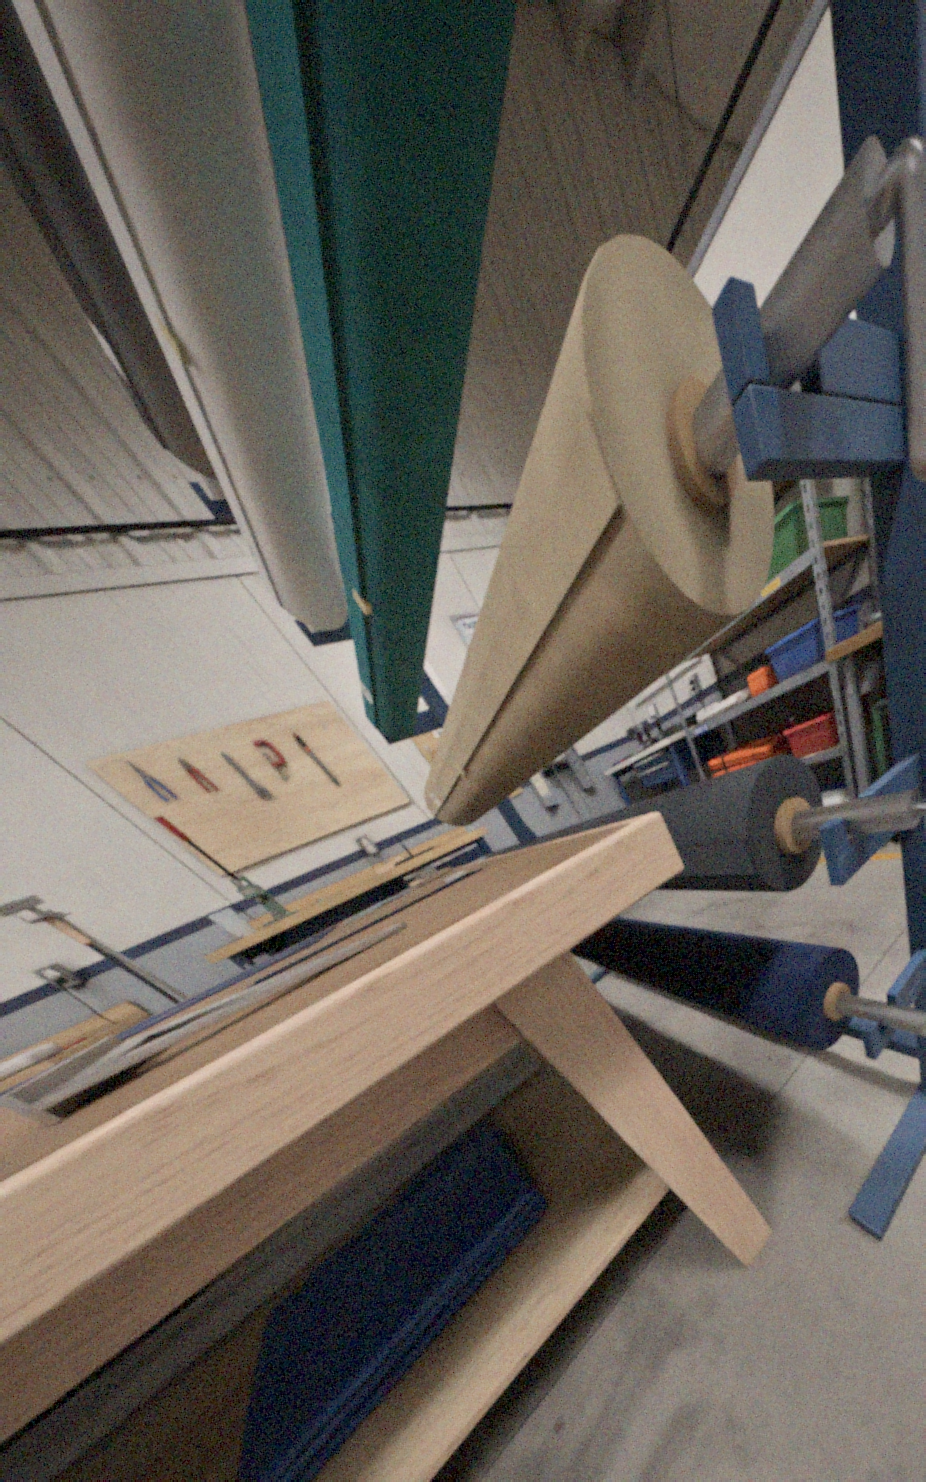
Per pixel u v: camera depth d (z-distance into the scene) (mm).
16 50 432
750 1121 943
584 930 253
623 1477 548
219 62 333
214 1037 218
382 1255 627
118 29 312
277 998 251
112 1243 149
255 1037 175
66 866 1821
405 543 531
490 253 2343
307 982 257
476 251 302
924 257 168
